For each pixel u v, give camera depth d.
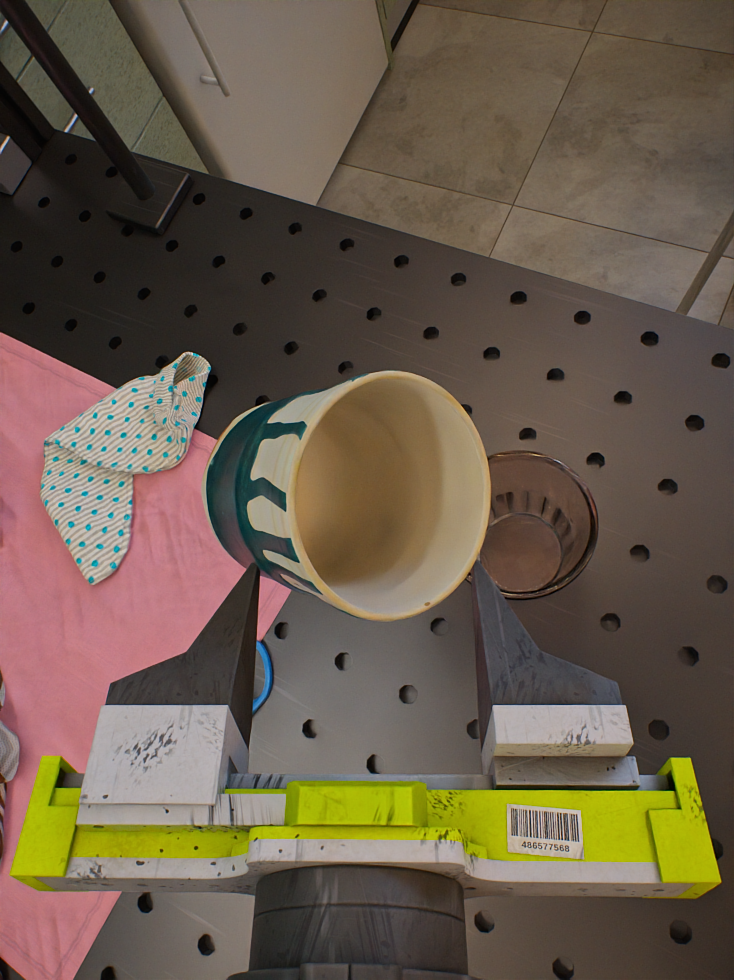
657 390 0.534
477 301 0.585
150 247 0.669
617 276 1.440
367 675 0.521
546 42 1.631
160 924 0.503
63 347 0.658
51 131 0.732
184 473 0.596
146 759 0.209
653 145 1.504
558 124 1.565
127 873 0.202
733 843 0.447
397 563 0.278
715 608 0.486
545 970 0.449
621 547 0.509
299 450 0.220
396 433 0.284
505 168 1.563
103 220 0.690
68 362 0.652
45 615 0.587
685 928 0.450
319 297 0.629
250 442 0.255
